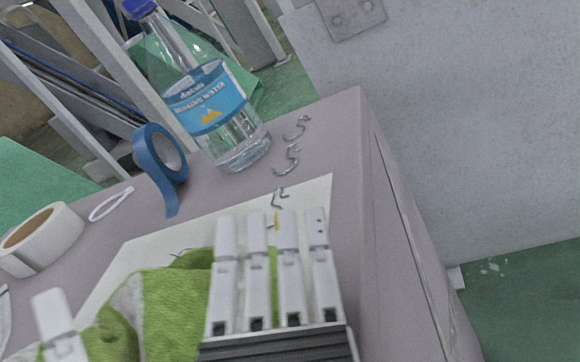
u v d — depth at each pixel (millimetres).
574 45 688
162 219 480
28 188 1493
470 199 923
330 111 498
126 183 659
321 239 239
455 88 760
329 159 405
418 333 354
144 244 448
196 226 424
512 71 728
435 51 720
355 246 288
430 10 678
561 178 862
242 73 3140
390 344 266
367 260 282
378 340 246
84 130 1898
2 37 2039
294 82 3061
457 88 759
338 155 402
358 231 299
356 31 705
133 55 2585
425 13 681
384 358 245
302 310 203
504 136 812
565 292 894
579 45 687
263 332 185
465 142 831
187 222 441
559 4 651
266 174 444
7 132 9310
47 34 3046
